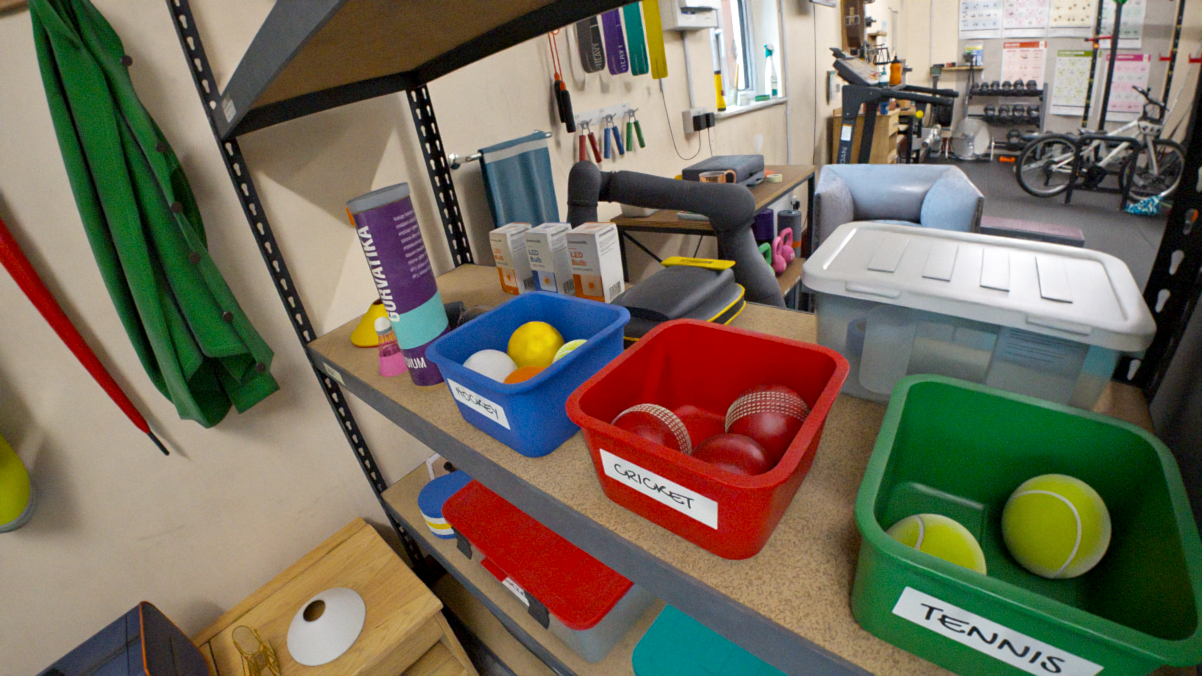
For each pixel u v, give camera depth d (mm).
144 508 812
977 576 169
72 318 662
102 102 516
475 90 1086
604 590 608
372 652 792
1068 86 3726
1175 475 160
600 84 1360
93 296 679
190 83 692
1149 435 184
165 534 850
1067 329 239
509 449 492
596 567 644
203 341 687
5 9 462
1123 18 2975
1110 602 176
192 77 659
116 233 572
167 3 590
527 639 757
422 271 568
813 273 382
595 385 382
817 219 1857
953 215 1573
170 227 623
